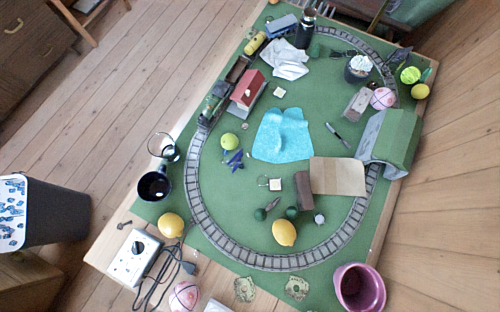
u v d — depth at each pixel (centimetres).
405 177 92.2
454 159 70.6
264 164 92.9
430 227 66.9
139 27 203.5
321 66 108.3
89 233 150.0
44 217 117.1
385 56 110.8
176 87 185.3
